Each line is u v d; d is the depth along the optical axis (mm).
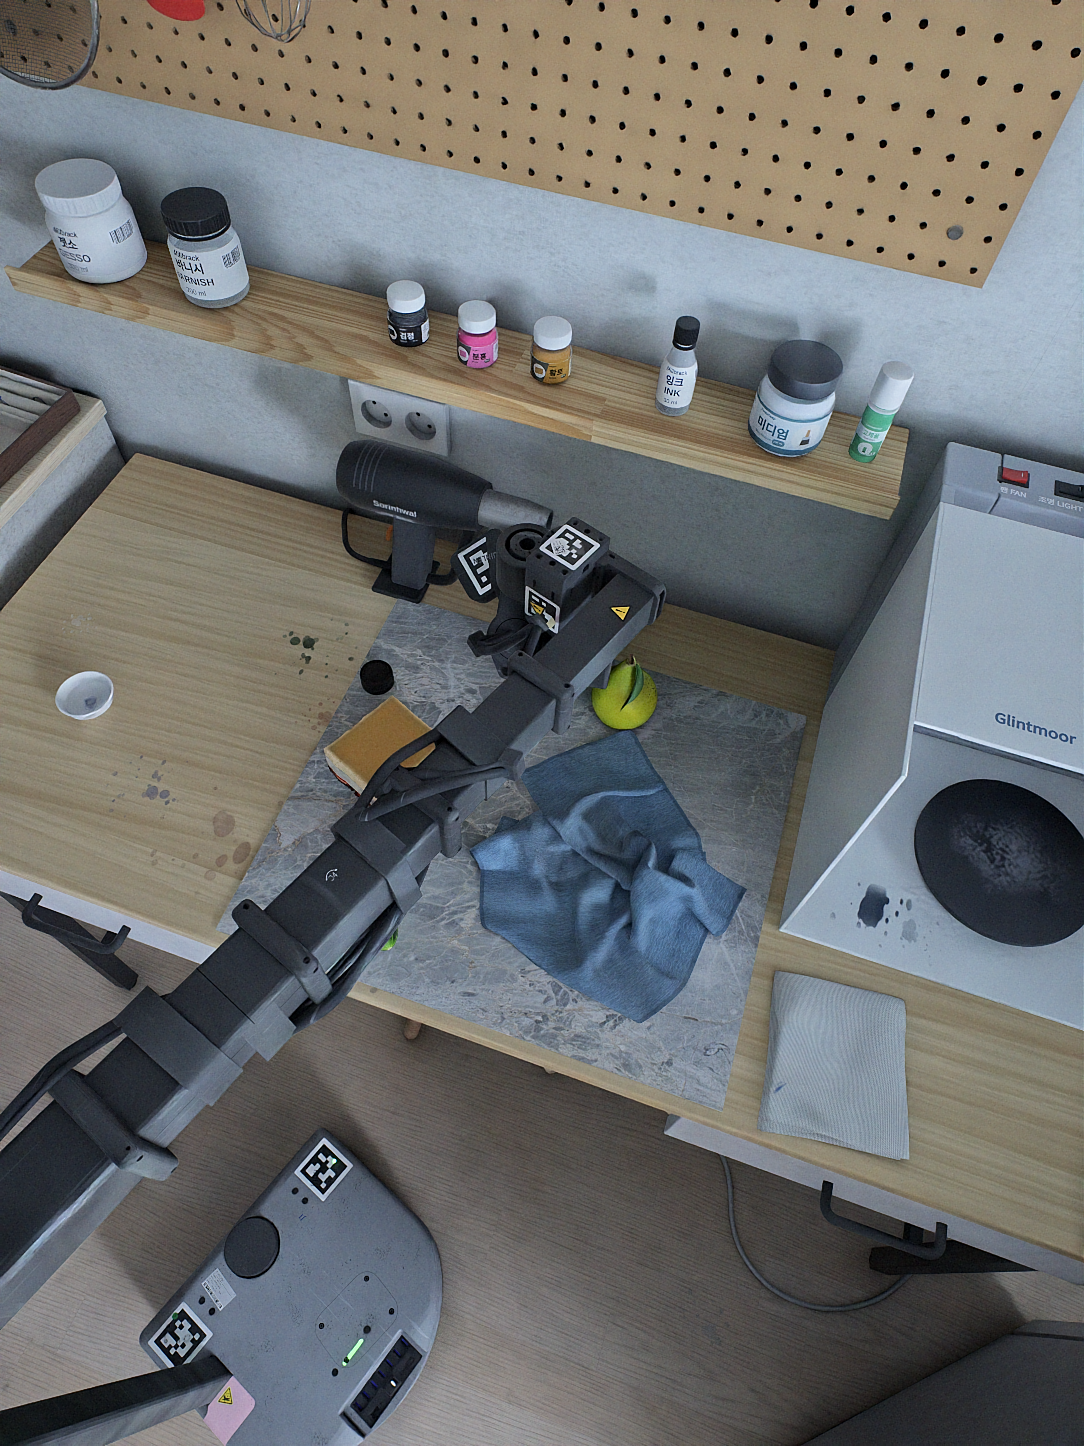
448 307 929
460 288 906
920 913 929
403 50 726
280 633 1089
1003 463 815
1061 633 713
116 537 1159
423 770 513
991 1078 851
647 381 891
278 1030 466
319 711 1034
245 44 763
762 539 1045
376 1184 1300
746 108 681
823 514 988
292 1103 1500
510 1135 1488
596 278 850
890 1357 1350
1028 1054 865
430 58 725
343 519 1164
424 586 1127
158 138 880
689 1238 1421
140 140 888
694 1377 1327
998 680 686
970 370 806
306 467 1200
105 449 1256
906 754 647
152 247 974
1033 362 783
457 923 905
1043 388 798
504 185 807
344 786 980
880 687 793
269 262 955
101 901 906
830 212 721
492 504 969
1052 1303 1395
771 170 710
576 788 977
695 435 852
